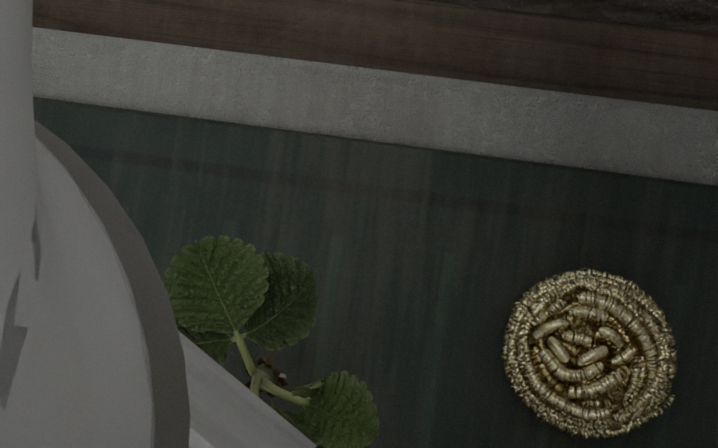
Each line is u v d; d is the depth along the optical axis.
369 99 0.604
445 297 0.590
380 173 0.597
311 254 0.599
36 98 0.621
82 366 0.141
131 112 0.614
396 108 0.602
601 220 0.584
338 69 0.608
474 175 0.592
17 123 0.126
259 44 0.638
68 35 0.626
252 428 0.237
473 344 0.587
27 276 0.126
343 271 0.597
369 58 0.631
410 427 0.588
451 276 0.590
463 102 0.599
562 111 0.593
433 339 0.590
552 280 0.568
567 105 0.593
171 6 0.645
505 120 0.596
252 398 0.268
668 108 0.589
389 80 0.604
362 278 0.595
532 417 0.582
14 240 0.123
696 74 0.611
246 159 0.606
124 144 0.613
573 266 0.584
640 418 0.554
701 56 0.611
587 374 0.551
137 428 0.157
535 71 0.620
